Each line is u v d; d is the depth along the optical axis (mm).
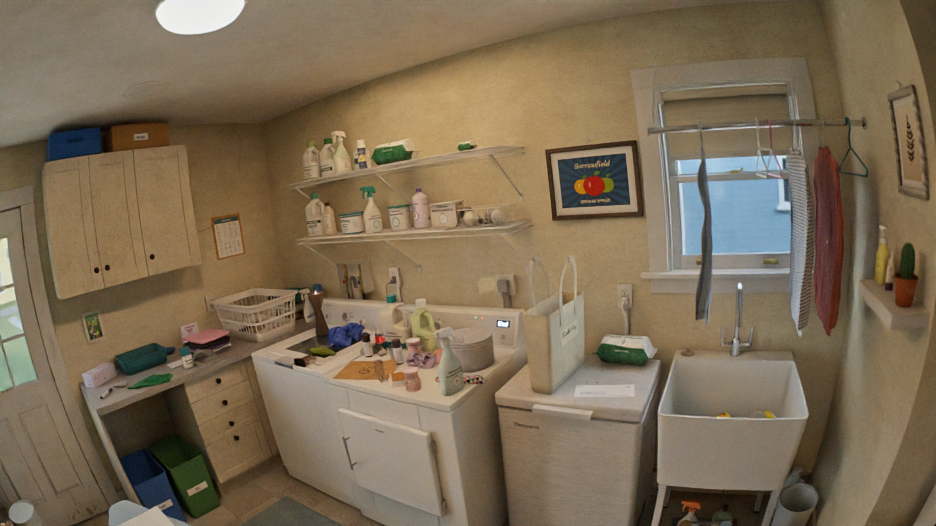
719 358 1736
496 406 1943
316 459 2309
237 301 3009
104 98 1600
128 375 2106
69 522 1597
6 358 1488
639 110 1825
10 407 1439
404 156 2325
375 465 1909
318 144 2943
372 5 1467
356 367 2109
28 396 1595
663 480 1458
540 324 1692
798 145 1490
